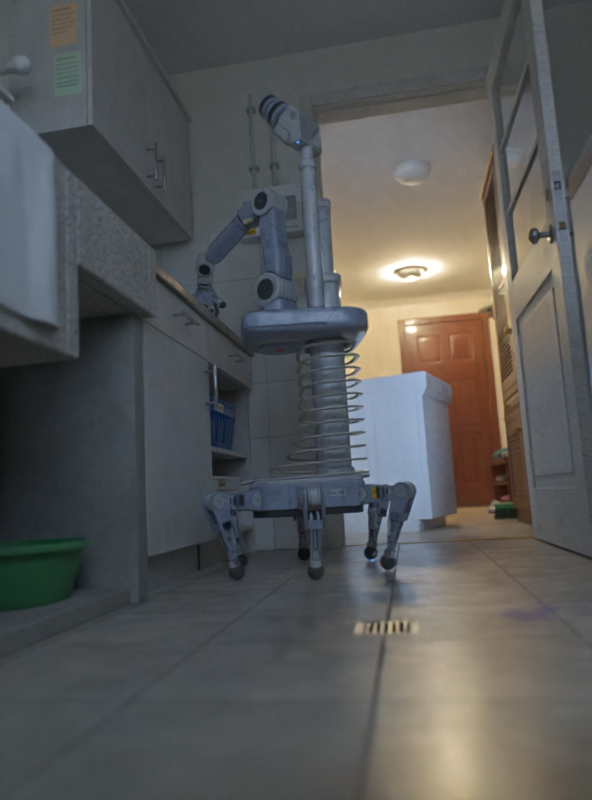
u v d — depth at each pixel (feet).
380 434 12.175
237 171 10.323
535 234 6.692
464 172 14.680
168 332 6.343
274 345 6.854
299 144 6.807
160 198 8.807
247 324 6.503
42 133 7.015
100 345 5.447
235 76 10.539
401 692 2.508
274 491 6.390
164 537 5.824
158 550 5.663
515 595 4.514
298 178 10.119
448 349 23.837
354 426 12.433
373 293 23.302
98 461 5.320
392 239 18.371
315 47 10.288
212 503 6.077
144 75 8.569
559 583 4.927
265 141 10.299
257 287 7.103
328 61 10.274
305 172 6.782
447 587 5.046
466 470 23.198
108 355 5.422
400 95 10.015
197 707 2.468
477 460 23.172
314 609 4.418
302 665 2.987
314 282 6.614
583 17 9.615
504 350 13.292
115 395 5.366
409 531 11.744
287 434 9.644
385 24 9.869
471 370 23.591
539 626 3.509
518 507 12.320
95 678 2.968
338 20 9.729
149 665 3.149
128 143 7.843
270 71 10.436
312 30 9.907
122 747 2.104
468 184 15.277
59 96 7.015
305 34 9.985
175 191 9.461
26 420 5.485
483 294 23.775
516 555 6.981
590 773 1.728
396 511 6.208
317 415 6.823
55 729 2.313
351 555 8.020
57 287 3.988
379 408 12.234
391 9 9.567
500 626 3.564
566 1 9.608
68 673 3.086
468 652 3.049
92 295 4.935
